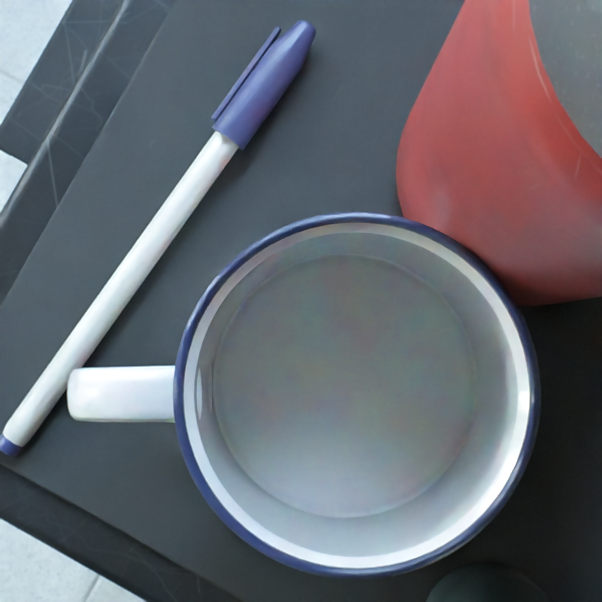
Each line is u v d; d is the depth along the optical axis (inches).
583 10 6.15
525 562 15.39
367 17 15.61
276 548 12.31
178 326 15.48
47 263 15.51
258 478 15.30
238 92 15.21
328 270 15.39
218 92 15.58
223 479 12.86
